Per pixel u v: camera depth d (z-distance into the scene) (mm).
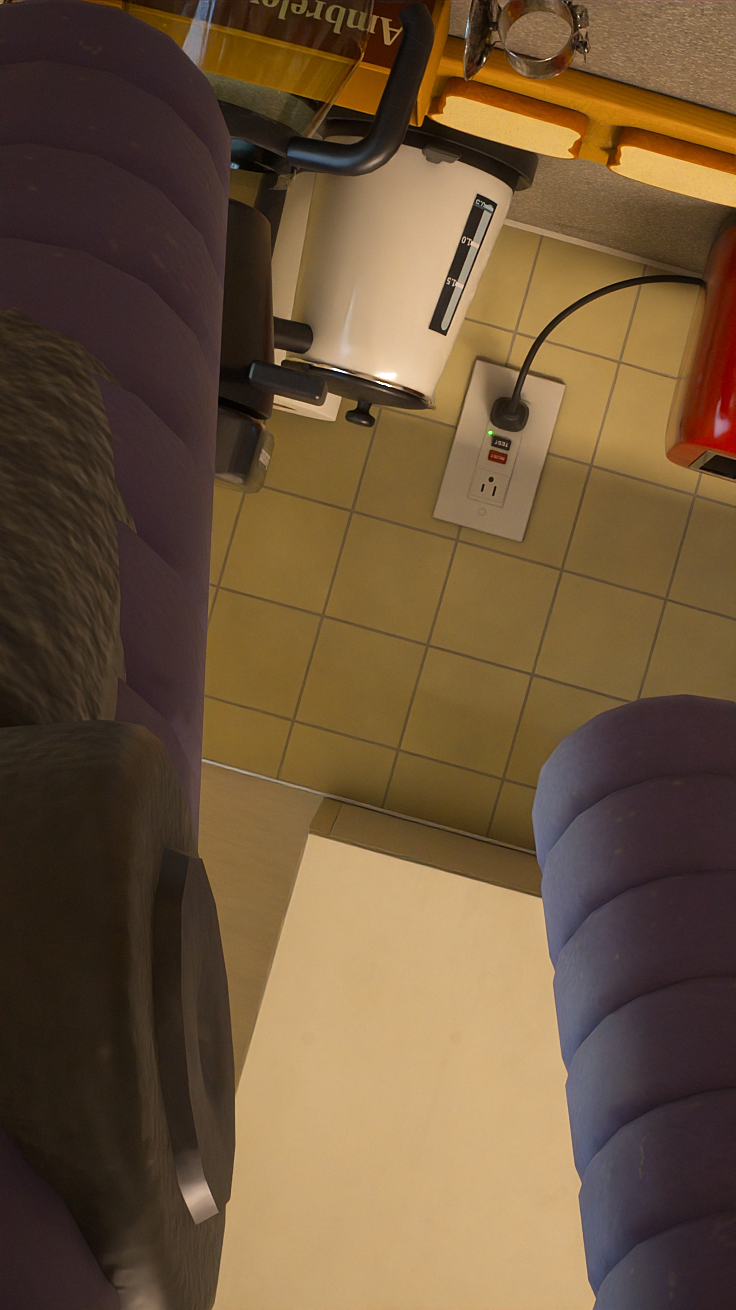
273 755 2092
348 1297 1790
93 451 64
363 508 2084
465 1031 1781
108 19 83
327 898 1780
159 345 71
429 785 2090
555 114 1482
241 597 2089
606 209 1890
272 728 2092
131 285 71
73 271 70
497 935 1778
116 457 65
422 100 1359
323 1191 1788
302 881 1780
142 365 69
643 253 2047
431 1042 1782
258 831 2103
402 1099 1784
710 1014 98
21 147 75
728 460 1910
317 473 2084
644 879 104
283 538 2086
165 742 60
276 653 2089
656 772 108
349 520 2084
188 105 82
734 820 105
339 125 1720
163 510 66
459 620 2085
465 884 1778
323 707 2090
